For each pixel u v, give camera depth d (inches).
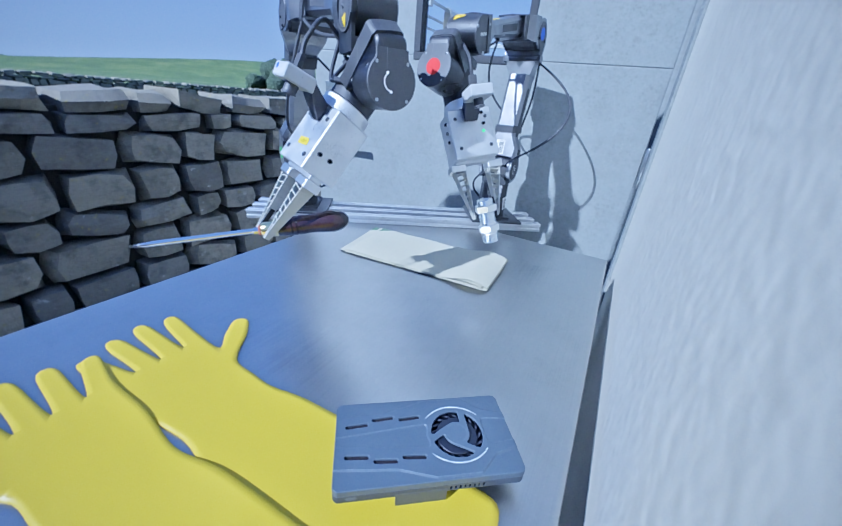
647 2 30.61
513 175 33.47
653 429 8.67
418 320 19.33
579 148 36.69
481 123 22.13
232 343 16.23
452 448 11.25
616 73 33.24
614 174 36.50
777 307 5.05
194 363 14.89
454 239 31.19
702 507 5.35
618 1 31.23
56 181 57.98
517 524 10.29
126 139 62.94
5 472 10.32
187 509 9.82
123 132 62.93
